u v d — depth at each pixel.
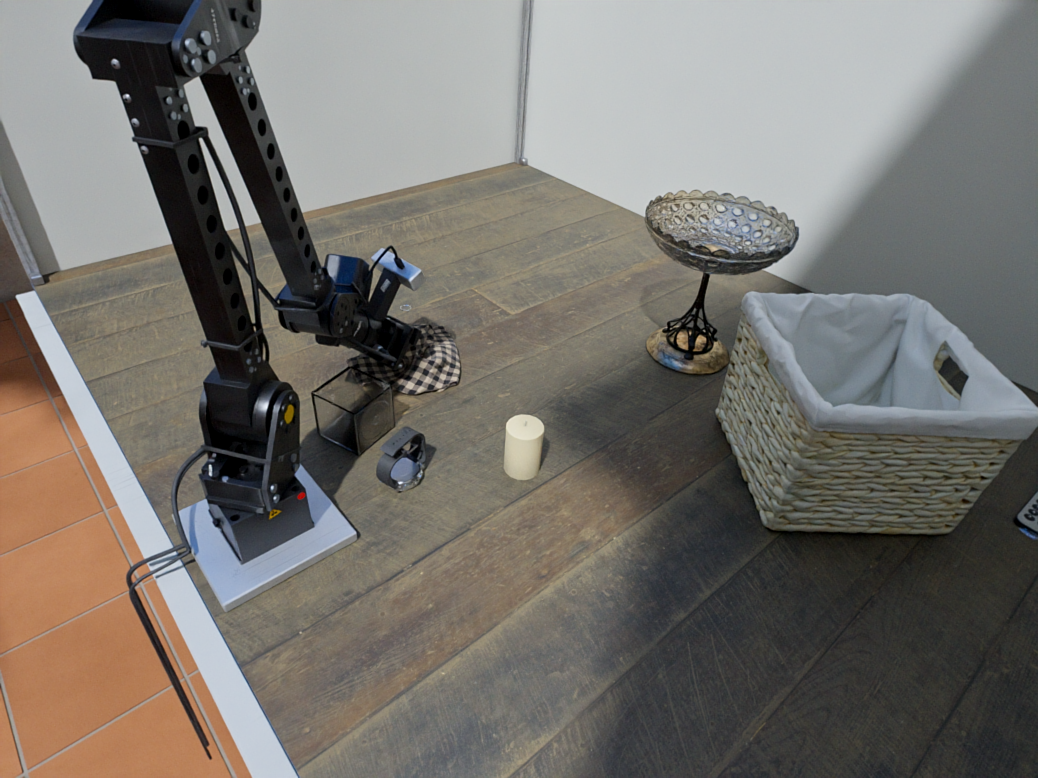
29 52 1.080
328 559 0.769
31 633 1.489
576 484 0.885
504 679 0.664
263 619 0.703
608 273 1.372
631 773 0.600
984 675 0.694
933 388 0.872
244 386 0.671
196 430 0.931
